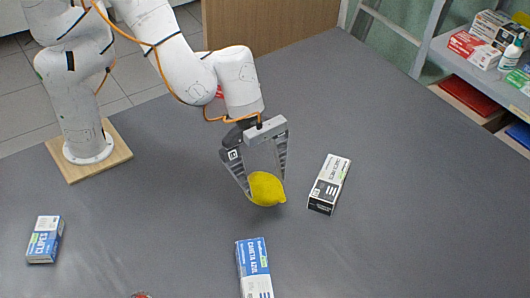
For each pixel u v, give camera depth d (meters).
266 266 1.018
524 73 1.492
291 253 1.098
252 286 0.986
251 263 1.023
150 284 1.029
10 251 1.066
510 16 1.784
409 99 1.496
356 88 1.521
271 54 1.623
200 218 1.152
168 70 0.867
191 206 1.175
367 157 1.317
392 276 1.071
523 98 1.455
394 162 1.309
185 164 1.267
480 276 1.082
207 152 1.300
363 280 1.061
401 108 1.465
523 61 1.589
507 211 1.213
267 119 1.026
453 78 1.749
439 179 1.275
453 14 2.003
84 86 1.134
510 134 1.564
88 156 1.232
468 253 1.122
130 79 2.703
